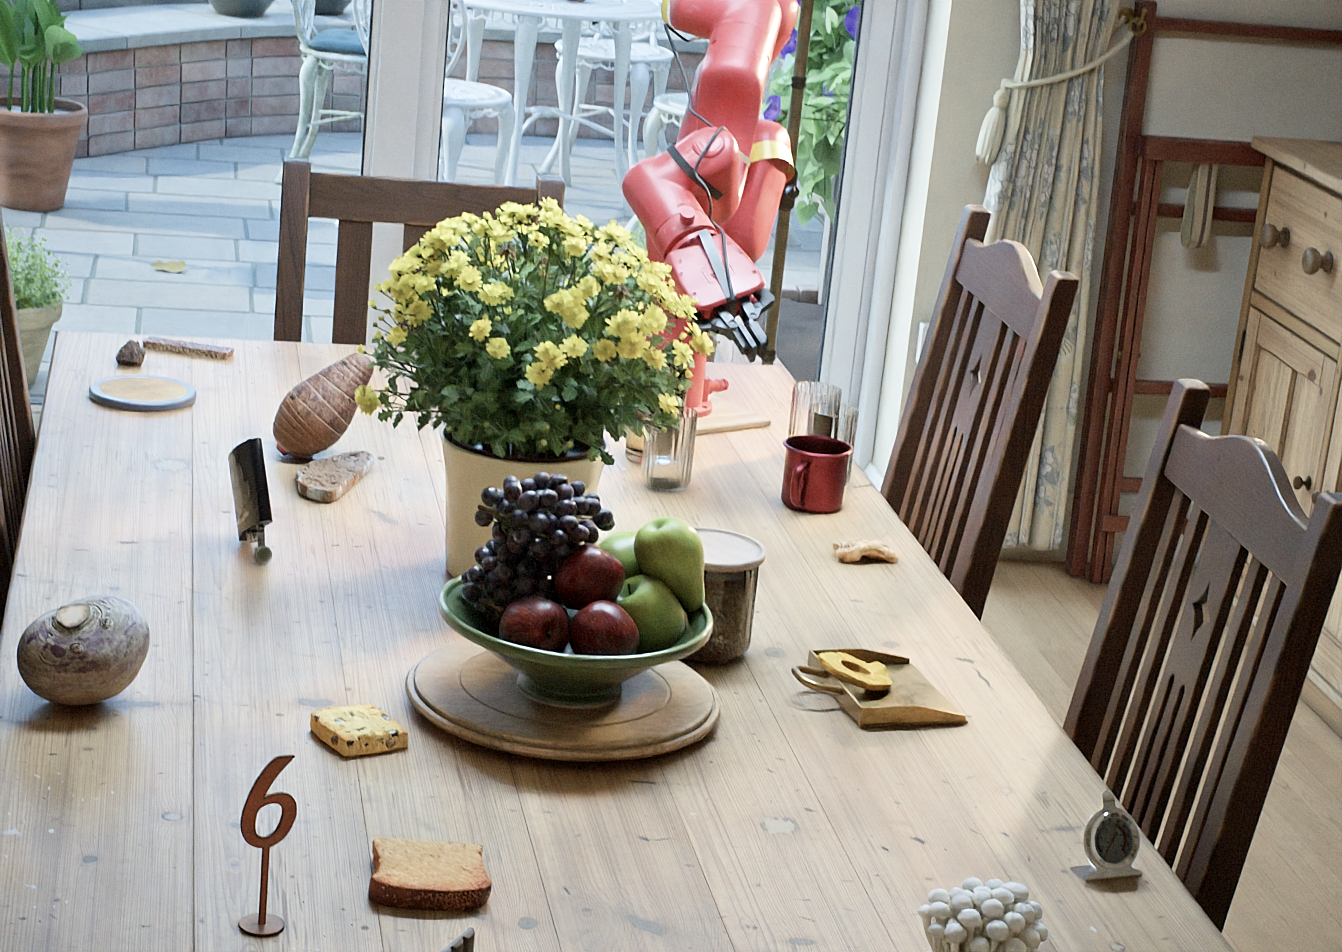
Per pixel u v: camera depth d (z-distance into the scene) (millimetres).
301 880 2249
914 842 2440
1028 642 5212
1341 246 4954
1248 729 2479
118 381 3581
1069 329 5415
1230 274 5590
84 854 2256
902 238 5593
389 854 2267
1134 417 5657
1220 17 5410
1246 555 2598
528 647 2503
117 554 2969
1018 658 5121
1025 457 3286
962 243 3587
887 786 2556
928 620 3016
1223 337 5633
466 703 2585
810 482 3338
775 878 2340
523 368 2885
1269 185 5288
